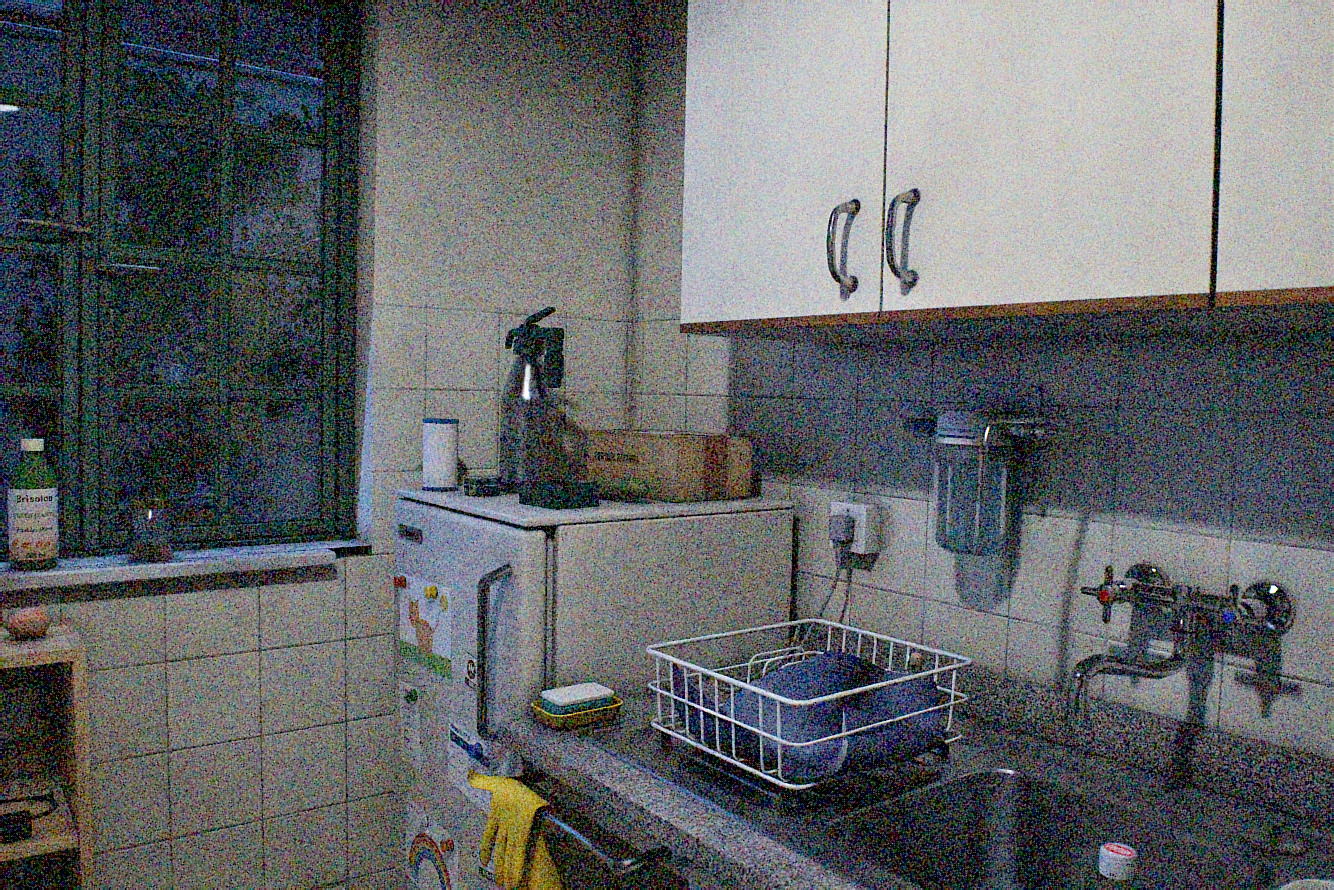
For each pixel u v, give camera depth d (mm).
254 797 1728
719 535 1627
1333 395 1091
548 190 2015
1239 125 884
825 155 1292
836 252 1280
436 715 1651
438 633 1637
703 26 1483
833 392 1698
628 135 2125
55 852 1539
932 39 1153
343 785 1826
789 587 1730
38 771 1520
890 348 1598
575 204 2056
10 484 1484
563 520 1445
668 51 2044
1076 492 1346
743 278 1422
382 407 1832
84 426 1614
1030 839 1214
